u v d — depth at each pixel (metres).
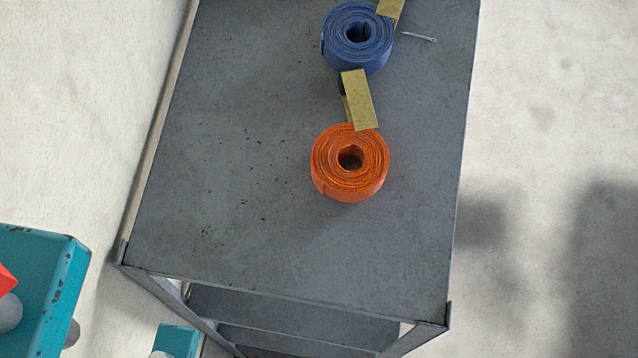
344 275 0.724
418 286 0.719
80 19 0.565
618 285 2.028
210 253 0.733
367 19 0.807
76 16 0.557
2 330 0.257
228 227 0.744
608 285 2.028
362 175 0.733
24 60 0.485
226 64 0.824
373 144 0.743
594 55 2.330
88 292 0.696
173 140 0.785
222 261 0.730
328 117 0.796
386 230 0.743
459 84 0.812
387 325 1.097
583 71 2.306
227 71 0.820
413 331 0.754
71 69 0.564
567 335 1.972
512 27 2.373
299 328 1.095
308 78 0.816
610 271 2.044
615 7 2.404
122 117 0.704
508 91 2.278
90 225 0.668
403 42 0.835
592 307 2.003
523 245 2.075
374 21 0.807
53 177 0.566
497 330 1.978
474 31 0.841
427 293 0.716
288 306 1.109
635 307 2.003
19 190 0.511
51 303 0.267
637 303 2.007
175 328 0.605
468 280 2.033
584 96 2.269
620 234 2.088
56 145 0.561
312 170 0.738
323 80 0.815
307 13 0.852
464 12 0.851
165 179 0.766
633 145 2.201
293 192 0.760
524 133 2.218
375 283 0.720
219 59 0.826
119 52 0.665
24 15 0.474
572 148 2.198
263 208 0.753
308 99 0.805
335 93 0.808
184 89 0.811
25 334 0.261
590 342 1.965
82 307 0.686
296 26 0.844
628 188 2.145
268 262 0.729
